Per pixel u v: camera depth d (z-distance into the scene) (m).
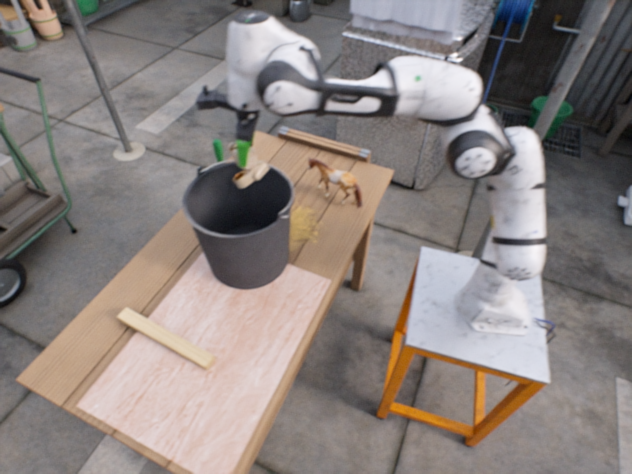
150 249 1.294
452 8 1.148
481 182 2.686
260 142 1.684
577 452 1.604
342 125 2.540
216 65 3.748
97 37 4.108
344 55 2.217
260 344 1.078
